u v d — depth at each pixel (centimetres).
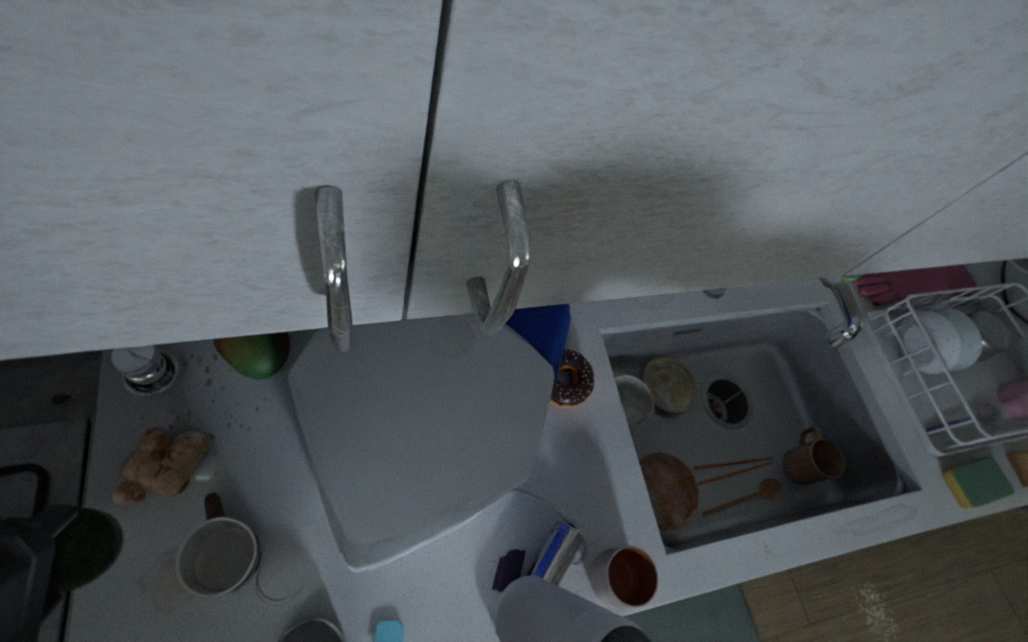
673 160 28.7
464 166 25.6
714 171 30.4
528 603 53.5
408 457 52.8
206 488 80.7
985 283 138.2
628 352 124.2
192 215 24.7
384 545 51.3
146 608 73.1
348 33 18.4
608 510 92.0
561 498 91.3
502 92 22.1
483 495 52.8
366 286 33.6
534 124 24.1
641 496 94.4
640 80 23.1
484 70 20.9
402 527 50.0
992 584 197.6
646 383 125.6
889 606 185.5
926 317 114.2
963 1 23.1
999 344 121.2
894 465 112.1
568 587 85.3
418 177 25.7
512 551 84.1
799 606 178.8
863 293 126.1
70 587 50.0
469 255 32.9
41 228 23.5
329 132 22.1
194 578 73.4
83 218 23.5
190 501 79.5
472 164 25.6
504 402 57.4
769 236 39.4
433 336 59.1
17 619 43.0
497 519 87.6
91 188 22.1
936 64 26.3
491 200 28.5
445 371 57.5
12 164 20.3
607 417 99.6
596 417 99.1
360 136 22.6
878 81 26.5
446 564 83.1
